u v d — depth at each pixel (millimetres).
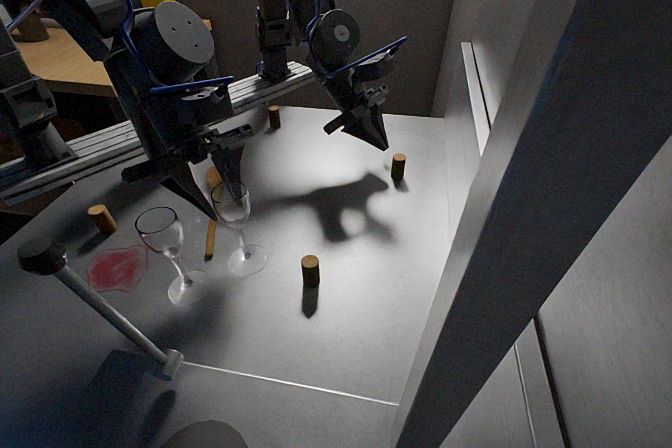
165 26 341
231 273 498
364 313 449
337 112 833
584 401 198
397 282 483
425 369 182
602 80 74
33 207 1515
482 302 132
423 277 488
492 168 106
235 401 362
